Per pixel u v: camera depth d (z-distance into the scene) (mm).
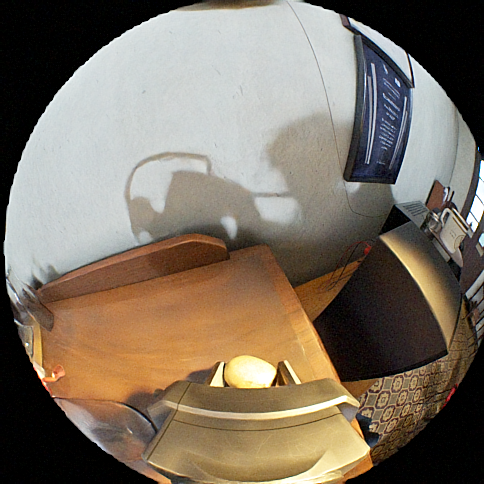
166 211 199
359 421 320
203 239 209
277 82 116
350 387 236
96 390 68
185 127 133
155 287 209
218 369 102
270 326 173
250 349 154
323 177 243
